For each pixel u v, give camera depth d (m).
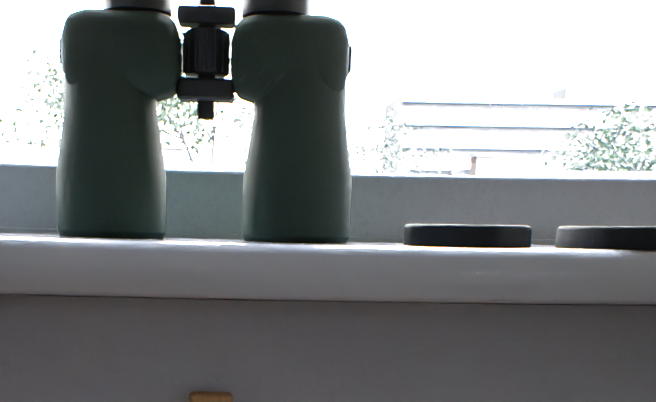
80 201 0.457
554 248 0.437
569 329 0.507
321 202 0.457
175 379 0.498
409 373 0.506
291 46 0.448
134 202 0.459
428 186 0.538
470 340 0.505
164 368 0.497
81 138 0.454
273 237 0.460
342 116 0.464
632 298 0.429
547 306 0.504
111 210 0.456
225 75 0.471
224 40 0.464
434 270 0.419
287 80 0.451
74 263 0.408
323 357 0.501
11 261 0.407
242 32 0.449
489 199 0.542
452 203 0.541
